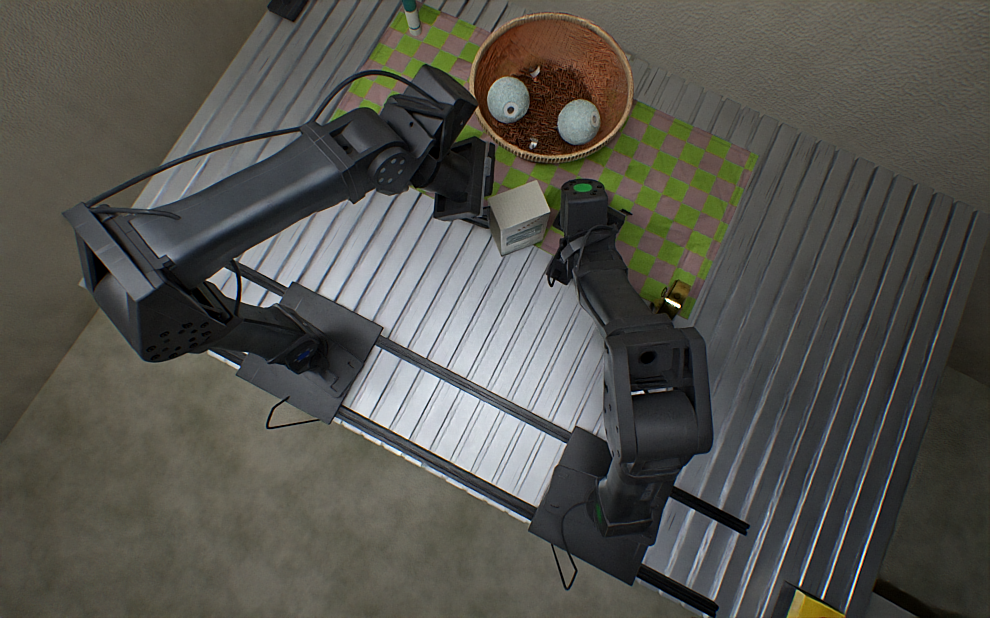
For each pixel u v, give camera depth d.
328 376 0.761
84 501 1.450
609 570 0.729
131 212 0.353
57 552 1.423
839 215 0.868
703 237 0.857
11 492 1.453
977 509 1.469
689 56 0.953
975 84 0.734
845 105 0.878
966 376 1.545
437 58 0.919
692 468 0.783
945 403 1.528
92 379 1.517
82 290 1.474
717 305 0.834
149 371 1.524
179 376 1.522
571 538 0.737
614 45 0.834
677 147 0.889
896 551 1.445
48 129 1.175
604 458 0.760
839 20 0.748
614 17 0.958
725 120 0.901
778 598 0.745
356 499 1.458
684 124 0.898
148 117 1.395
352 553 1.430
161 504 1.450
